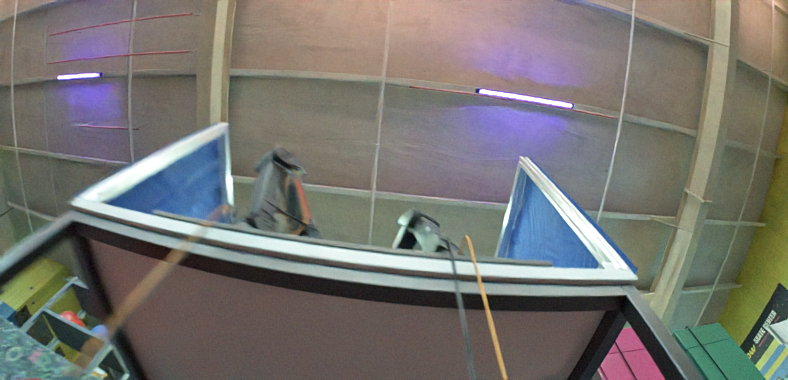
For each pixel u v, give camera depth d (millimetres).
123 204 696
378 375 616
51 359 875
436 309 553
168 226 513
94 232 473
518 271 546
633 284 546
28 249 350
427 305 506
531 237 1142
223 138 1176
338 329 571
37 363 812
